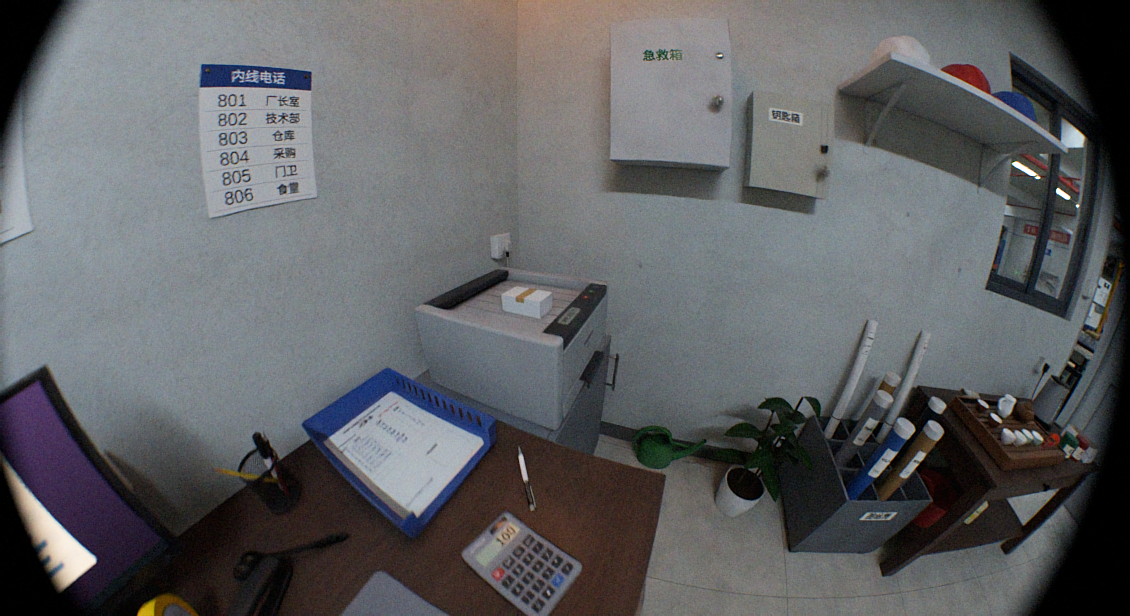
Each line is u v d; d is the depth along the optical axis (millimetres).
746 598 525
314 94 347
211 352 265
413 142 604
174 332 205
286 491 290
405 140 580
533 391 554
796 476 802
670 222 904
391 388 629
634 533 329
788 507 762
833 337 750
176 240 197
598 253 1057
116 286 113
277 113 297
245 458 271
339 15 313
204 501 205
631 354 1147
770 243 774
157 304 177
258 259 336
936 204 414
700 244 884
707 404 1071
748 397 978
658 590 632
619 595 243
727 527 809
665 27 553
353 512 322
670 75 610
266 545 213
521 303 669
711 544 758
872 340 638
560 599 243
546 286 877
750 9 504
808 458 628
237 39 177
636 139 722
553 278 862
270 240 352
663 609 565
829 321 744
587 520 356
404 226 642
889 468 494
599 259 1063
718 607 526
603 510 371
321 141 396
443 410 560
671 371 1094
